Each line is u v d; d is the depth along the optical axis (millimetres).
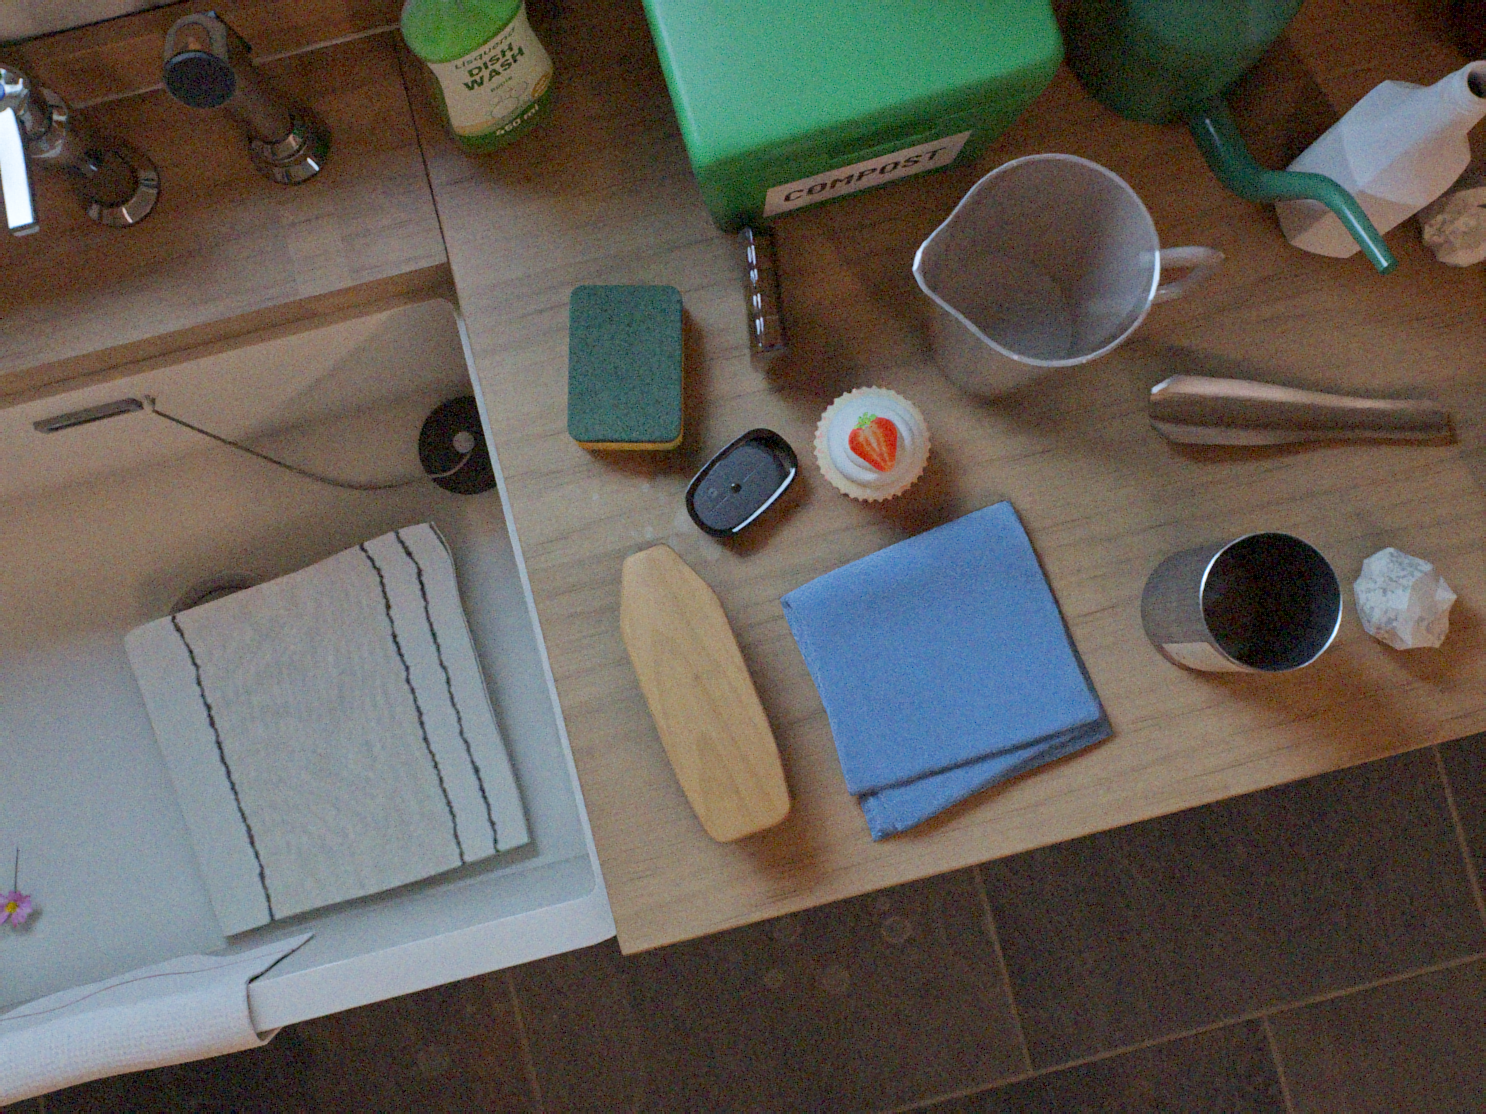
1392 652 827
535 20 853
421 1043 1698
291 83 851
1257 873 1708
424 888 1078
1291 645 763
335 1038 1698
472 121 796
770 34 687
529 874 1041
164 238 845
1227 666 744
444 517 1097
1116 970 1701
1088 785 822
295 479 1099
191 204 846
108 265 844
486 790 1058
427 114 849
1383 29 851
